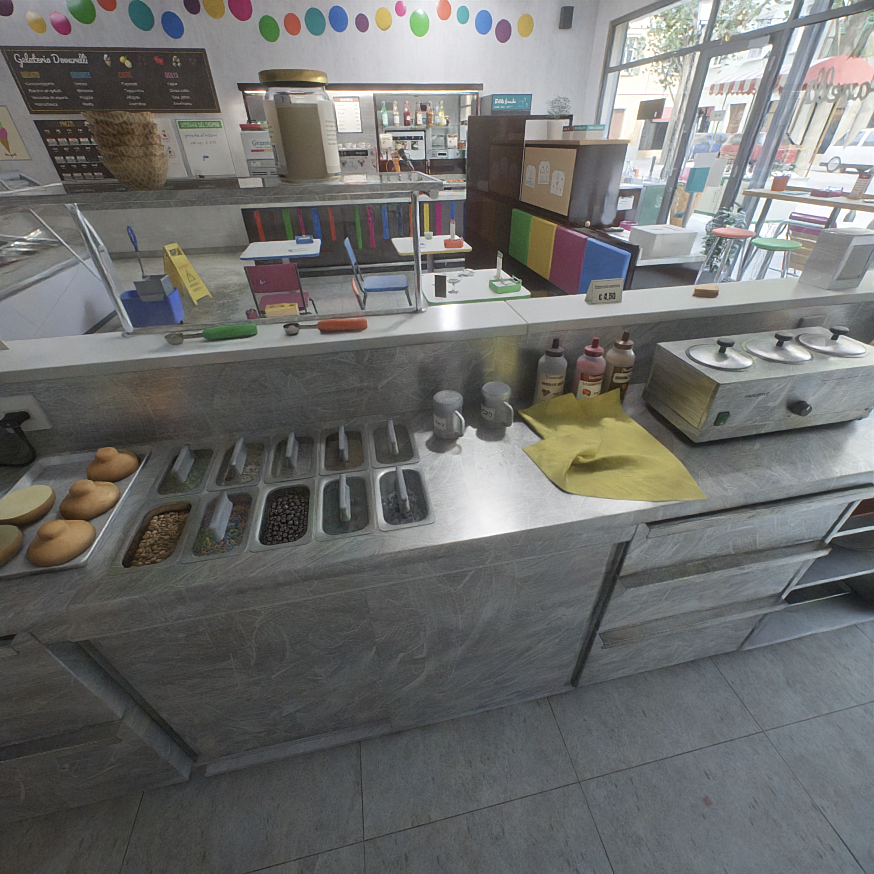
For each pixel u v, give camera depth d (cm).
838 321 120.5
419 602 85.2
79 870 104.5
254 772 120.1
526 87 633.1
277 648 89.6
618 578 94.8
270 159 436.3
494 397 96.0
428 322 101.2
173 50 535.4
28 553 69.6
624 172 565.1
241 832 109.8
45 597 65.7
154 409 94.9
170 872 104.0
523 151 360.0
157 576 68.5
